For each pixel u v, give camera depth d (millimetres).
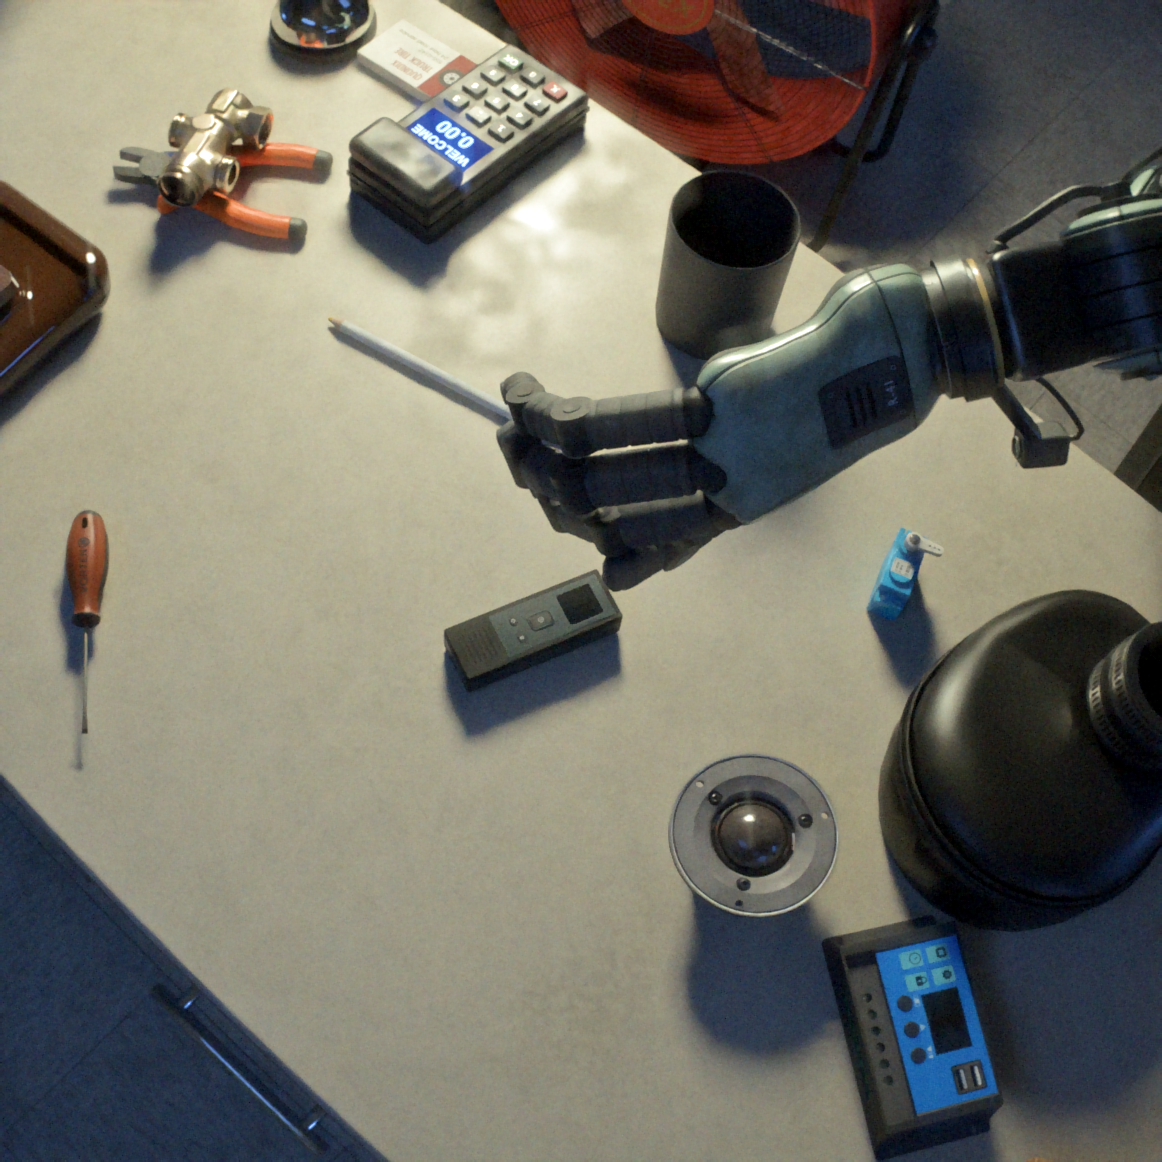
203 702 895
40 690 890
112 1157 1699
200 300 1027
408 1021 818
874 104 2051
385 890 851
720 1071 816
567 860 866
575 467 666
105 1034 1769
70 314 977
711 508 669
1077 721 843
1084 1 2748
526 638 903
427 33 1159
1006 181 2495
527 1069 810
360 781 880
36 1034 1760
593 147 1112
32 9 1156
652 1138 796
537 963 838
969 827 802
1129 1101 816
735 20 2027
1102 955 857
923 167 2493
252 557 940
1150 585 974
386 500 965
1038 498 998
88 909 1839
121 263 1038
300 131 1103
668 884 864
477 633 902
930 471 1002
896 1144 797
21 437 969
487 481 976
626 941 847
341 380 1004
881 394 650
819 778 899
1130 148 2564
